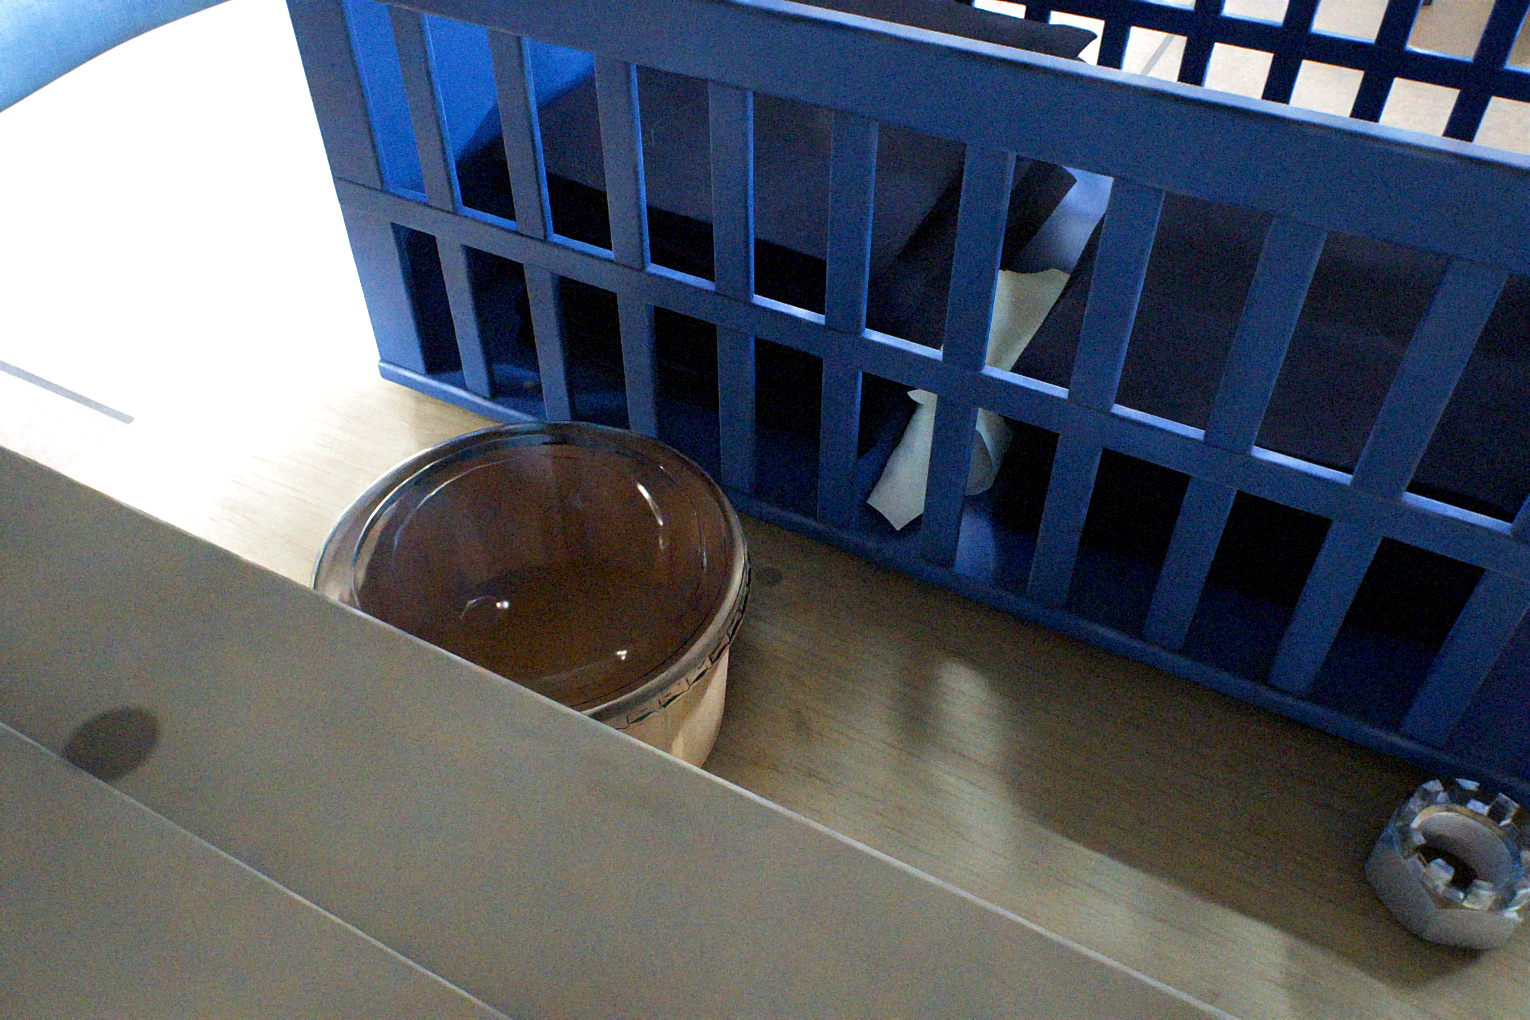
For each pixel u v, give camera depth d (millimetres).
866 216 433
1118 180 380
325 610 184
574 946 146
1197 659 485
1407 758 460
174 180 1348
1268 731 484
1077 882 437
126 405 1064
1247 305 385
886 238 520
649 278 501
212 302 1177
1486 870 432
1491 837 426
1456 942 417
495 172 585
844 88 403
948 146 578
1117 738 482
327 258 1233
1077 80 364
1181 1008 140
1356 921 426
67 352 1120
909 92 392
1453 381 368
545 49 653
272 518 573
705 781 162
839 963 144
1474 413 480
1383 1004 405
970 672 506
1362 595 489
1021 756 476
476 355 589
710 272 530
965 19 680
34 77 543
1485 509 445
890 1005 141
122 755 166
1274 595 502
